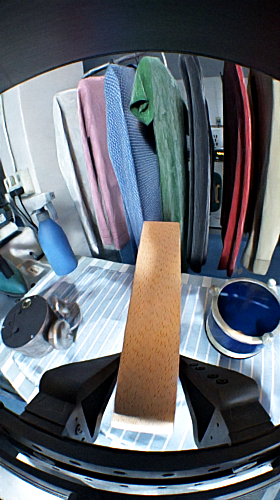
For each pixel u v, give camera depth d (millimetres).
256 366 161
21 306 234
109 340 236
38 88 370
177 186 505
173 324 107
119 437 109
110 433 114
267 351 174
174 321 108
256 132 422
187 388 79
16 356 198
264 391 127
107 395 73
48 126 503
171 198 495
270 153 246
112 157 370
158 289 125
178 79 1615
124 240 607
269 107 206
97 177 472
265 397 120
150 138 509
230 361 180
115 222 524
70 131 402
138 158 440
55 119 348
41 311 221
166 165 405
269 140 253
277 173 252
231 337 151
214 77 1430
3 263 334
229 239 447
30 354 184
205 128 250
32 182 555
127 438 108
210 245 1960
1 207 469
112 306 297
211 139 581
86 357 211
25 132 418
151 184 568
